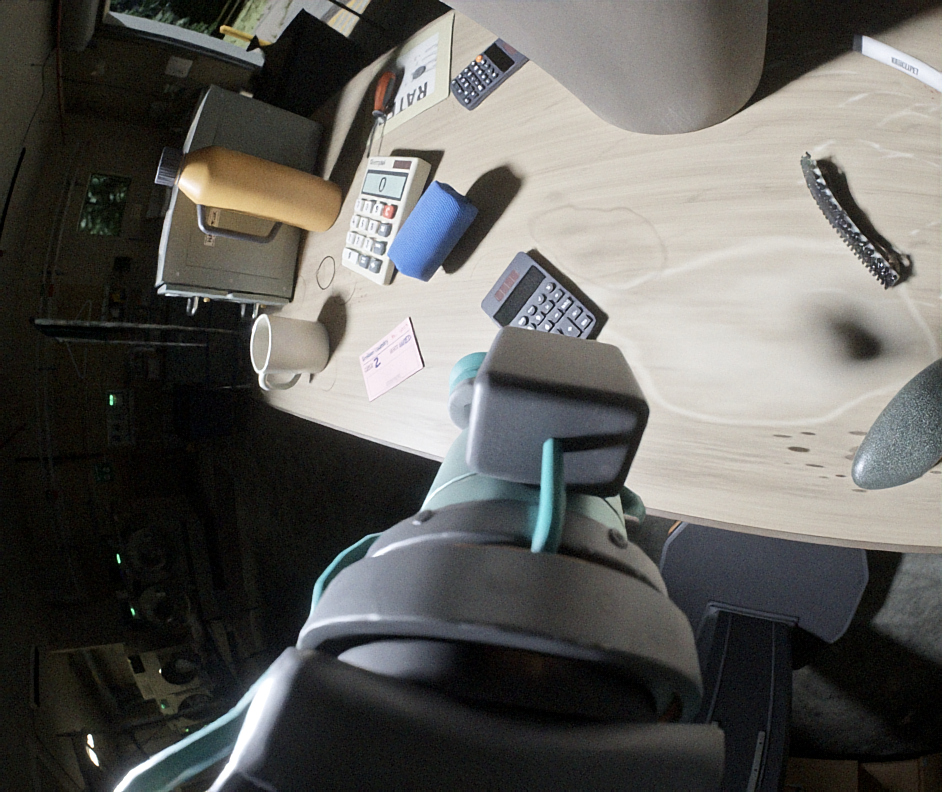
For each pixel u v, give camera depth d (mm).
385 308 434
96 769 1097
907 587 449
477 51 344
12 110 1384
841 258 151
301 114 1773
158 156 4607
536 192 302
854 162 132
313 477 2422
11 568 2193
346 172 510
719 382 211
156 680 3554
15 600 1999
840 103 127
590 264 272
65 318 3865
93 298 4209
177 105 3995
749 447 196
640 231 245
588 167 269
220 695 2467
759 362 193
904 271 119
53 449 3764
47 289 3557
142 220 4656
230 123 448
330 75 1793
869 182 128
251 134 480
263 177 413
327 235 535
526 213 309
